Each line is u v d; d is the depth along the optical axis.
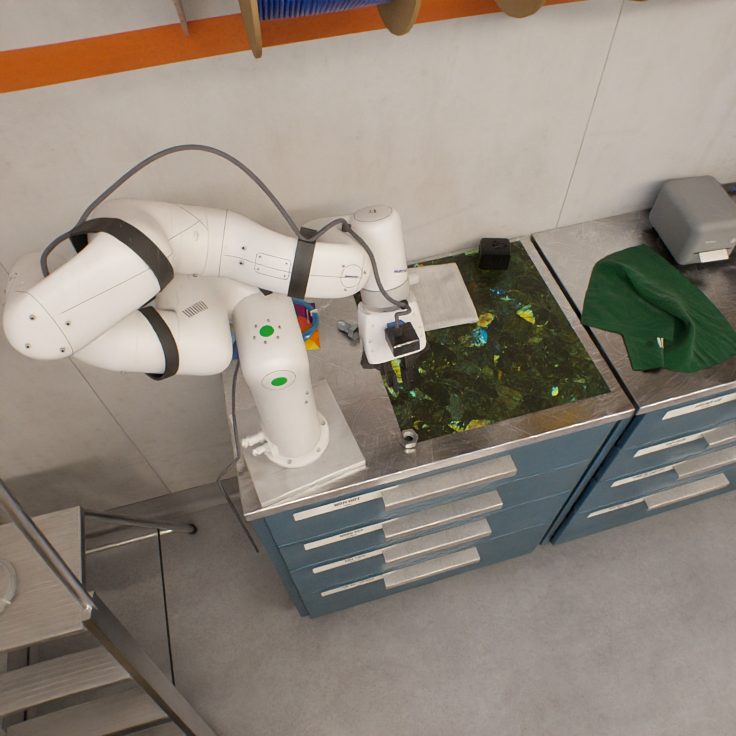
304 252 0.721
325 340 1.240
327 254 0.739
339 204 1.185
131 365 0.750
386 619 1.827
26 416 1.431
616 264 1.318
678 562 1.915
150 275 0.638
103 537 1.979
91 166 0.976
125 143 0.962
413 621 1.823
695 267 1.346
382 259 0.832
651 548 1.942
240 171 1.063
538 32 1.008
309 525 1.152
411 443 1.081
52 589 1.124
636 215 1.444
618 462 1.371
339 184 1.146
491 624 1.816
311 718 1.679
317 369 1.198
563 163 1.266
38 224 1.032
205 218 0.712
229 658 1.769
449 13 0.939
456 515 1.259
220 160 1.035
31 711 1.686
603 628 1.806
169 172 1.026
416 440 1.088
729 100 1.250
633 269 1.333
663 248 1.380
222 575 1.906
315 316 1.276
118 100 0.903
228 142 1.012
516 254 1.371
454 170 1.198
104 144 0.952
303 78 0.960
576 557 1.928
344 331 1.253
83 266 0.608
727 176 1.448
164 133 0.967
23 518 0.931
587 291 1.305
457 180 1.221
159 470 1.804
